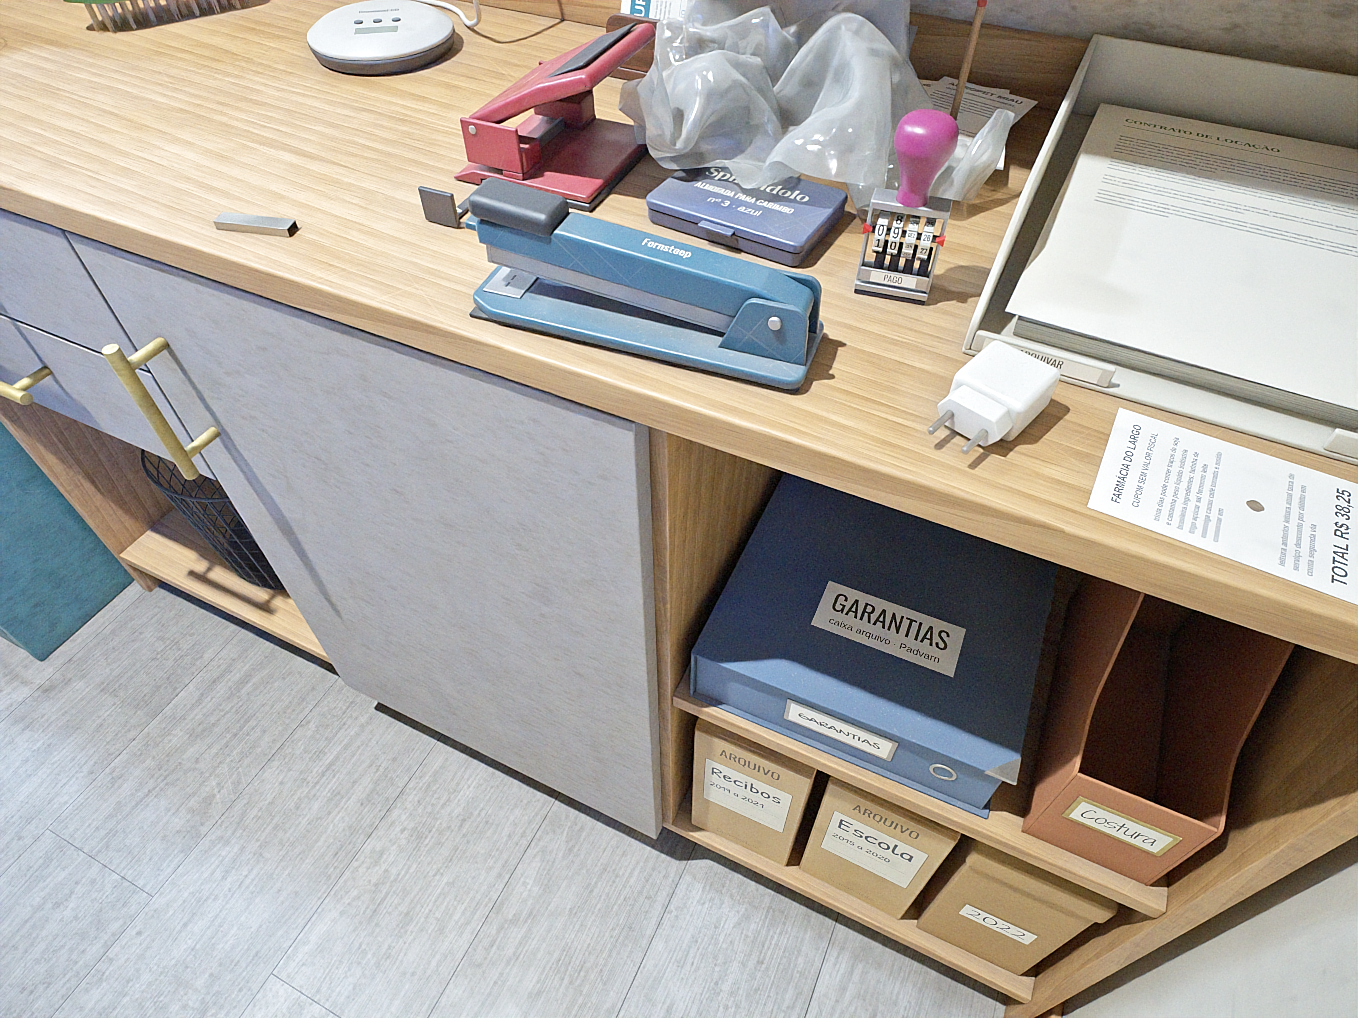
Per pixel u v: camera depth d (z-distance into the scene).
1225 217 0.507
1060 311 0.443
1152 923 0.630
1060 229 0.498
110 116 0.650
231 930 0.975
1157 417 0.420
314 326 0.533
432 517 0.646
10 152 0.610
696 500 0.589
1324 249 0.484
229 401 0.663
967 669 0.663
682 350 0.439
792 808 0.807
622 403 0.447
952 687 0.653
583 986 0.937
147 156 0.606
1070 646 0.715
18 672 1.203
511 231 0.438
